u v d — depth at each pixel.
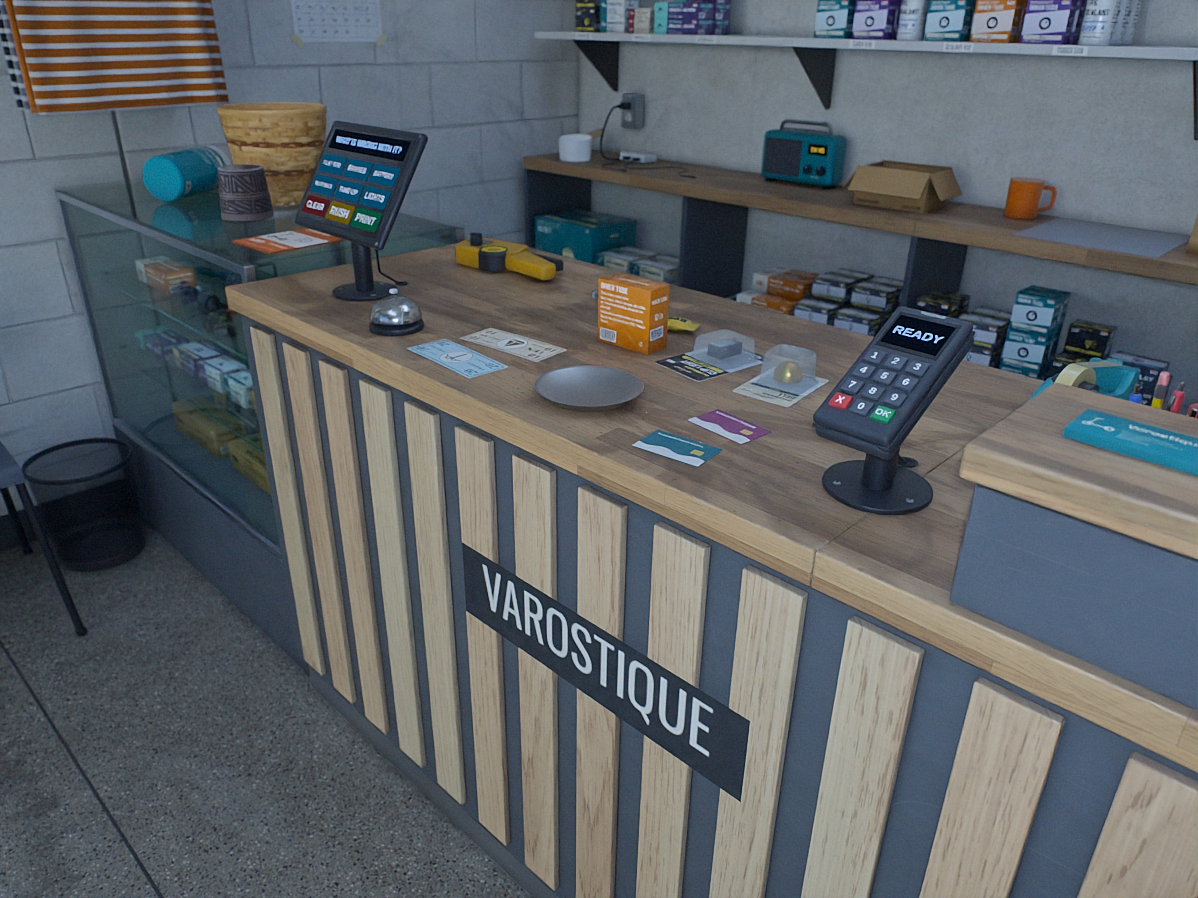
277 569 1.932
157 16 2.057
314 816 1.644
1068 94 2.251
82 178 2.300
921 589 0.743
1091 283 2.346
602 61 3.174
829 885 0.927
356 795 1.690
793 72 2.764
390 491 1.356
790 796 0.945
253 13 2.474
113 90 2.044
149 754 1.776
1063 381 1.028
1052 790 0.721
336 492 1.496
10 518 2.430
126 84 2.056
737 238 3.037
